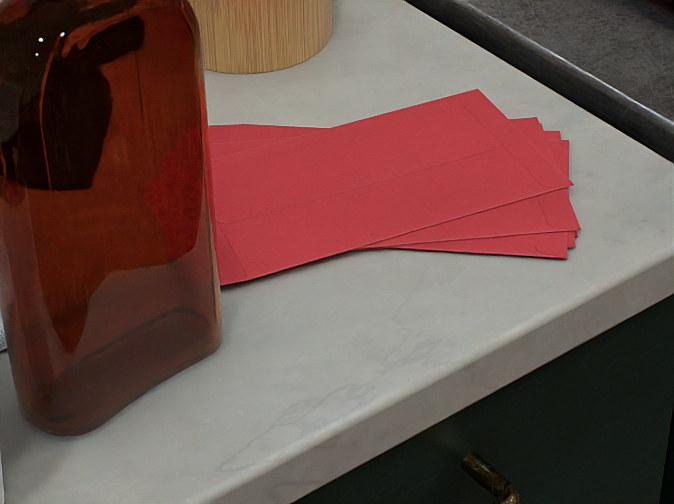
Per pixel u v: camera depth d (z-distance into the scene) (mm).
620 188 781
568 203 765
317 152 801
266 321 707
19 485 631
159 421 658
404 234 749
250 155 800
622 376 791
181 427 655
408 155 797
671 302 785
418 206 763
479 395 704
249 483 637
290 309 713
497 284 724
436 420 693
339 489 694
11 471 637
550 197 769
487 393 707
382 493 715
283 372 681
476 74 864
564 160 796
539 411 760
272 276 731
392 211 761
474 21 921
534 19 910
